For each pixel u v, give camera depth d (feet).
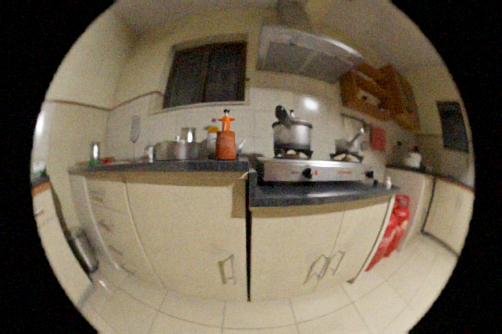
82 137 1.457
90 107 1.463
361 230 1.489
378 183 1.687
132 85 2.476
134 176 1.182
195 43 2.634
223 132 1.228
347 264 1.609
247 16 2.239
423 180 1.492
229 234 1.372
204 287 1.536
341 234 1.463
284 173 1.501
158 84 2.610
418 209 1.623
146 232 1.343
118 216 1.292
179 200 1.289
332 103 2.887
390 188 1.306
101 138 2.410
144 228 1.332
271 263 1.472
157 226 1.331
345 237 1.480
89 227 1.271
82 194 1.141
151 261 1.434
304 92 2.827
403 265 1.309
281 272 1.514
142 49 2.159
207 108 2.808
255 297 1.615
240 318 1.398
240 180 1.282
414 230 1.859
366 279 1.701
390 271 1.471
